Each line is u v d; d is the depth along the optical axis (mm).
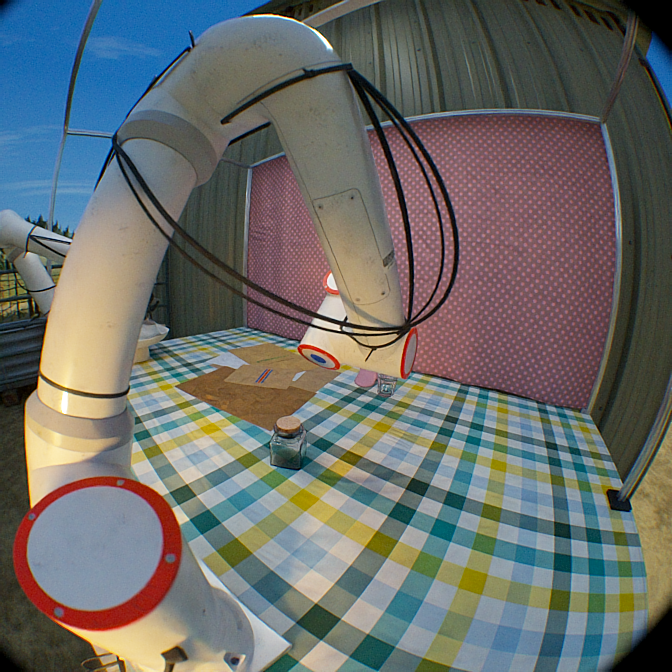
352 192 198
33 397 134
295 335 1422
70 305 143
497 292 774
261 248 1484
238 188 1767
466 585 199
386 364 359
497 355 801
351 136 168
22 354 1509
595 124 365
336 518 345
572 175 501
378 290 272
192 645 72
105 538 85
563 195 545
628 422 538
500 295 769
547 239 618
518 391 757
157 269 208
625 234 495
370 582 231
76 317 145
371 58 962
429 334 948
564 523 237
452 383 877
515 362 760
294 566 257
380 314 296
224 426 581
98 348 159
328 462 482
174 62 128
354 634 158
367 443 547
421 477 431
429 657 111
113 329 168
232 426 585
